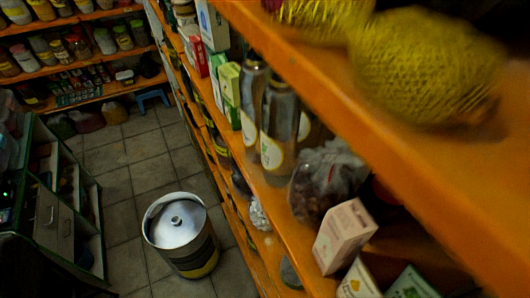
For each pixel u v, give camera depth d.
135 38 2.444
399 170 0.159
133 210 2.203
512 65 0.203
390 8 0.245
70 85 2.649
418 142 0.154
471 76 0.131
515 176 0.136
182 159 2.554
